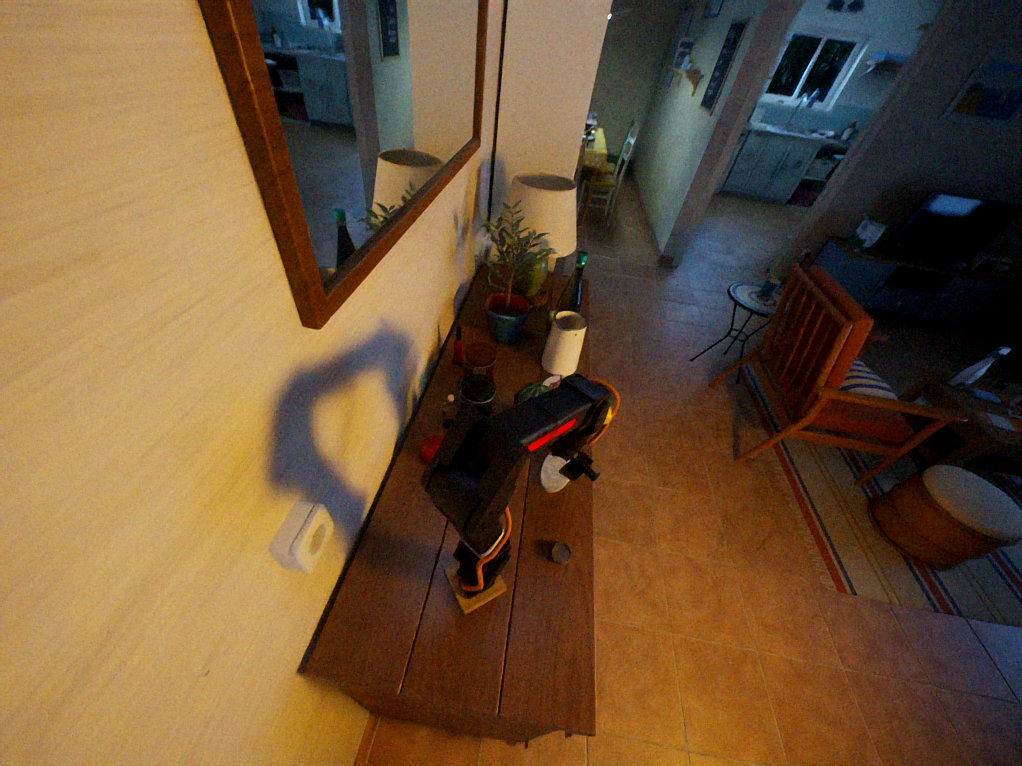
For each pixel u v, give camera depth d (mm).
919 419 2313
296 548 454
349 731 963
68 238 208
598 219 4573
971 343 3418
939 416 1671
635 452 2085
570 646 653
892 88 2786
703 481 1998
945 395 2068
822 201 3321
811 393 1770
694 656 1422
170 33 240
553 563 750
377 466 794
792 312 2004
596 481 1922
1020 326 3787
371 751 1147
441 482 405
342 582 718
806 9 4826
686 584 1608
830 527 1882
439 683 597
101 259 226
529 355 1203
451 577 700
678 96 4305
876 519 1911
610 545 1692
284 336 409
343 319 532
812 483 2066
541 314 1379
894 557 1805
